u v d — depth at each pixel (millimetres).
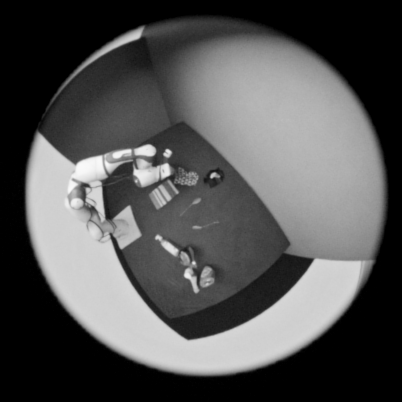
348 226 147
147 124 1712
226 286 579
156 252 680
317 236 380
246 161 754
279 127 348
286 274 1190
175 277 613
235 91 384
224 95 466
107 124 1067
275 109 297
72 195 171
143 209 796
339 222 208
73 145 685
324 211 303
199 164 916
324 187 271
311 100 125
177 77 604
